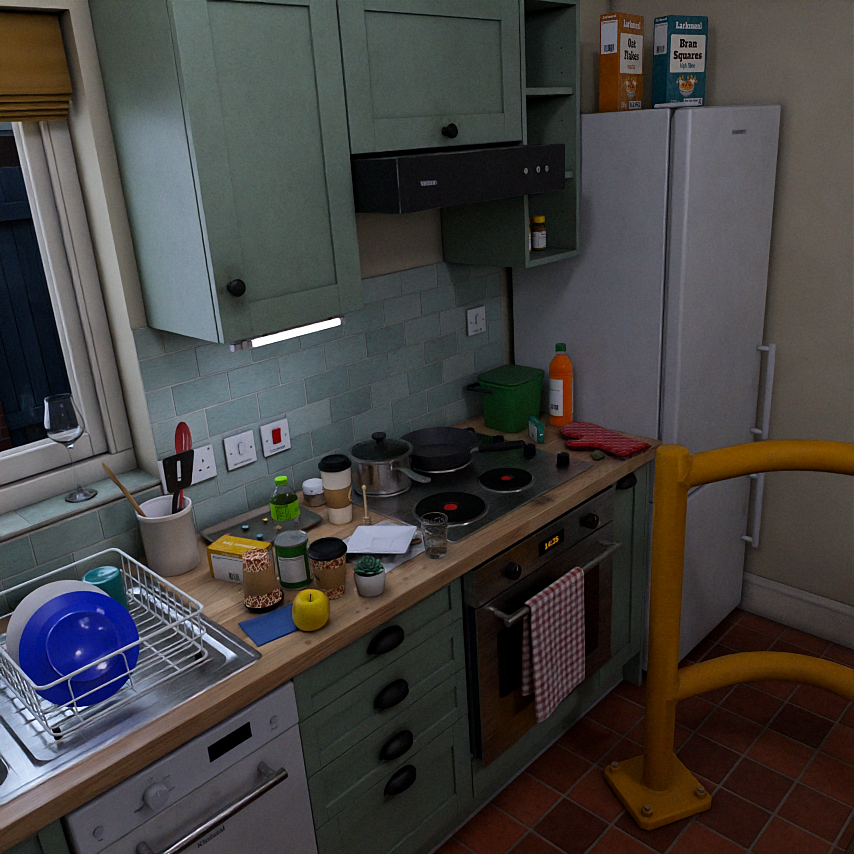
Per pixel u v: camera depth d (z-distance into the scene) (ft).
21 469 5.959
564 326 8.490
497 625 6.489
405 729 6.165
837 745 7.996
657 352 7.802
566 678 7.041
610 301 8.005
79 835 4.220
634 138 7.322
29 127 5.531
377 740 5.910
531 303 8.708
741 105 7.985
